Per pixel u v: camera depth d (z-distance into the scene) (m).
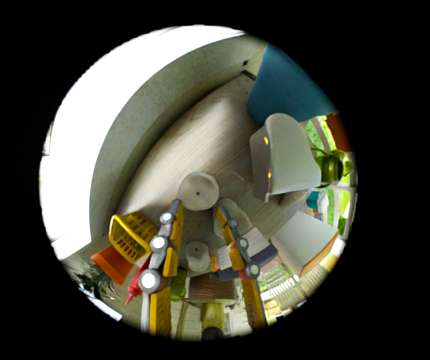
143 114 0.107
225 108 0.158
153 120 0.136
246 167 0.178
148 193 0.216
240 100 0.148
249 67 0.110
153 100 0.097
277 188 0.077
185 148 0.186
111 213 0.245
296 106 0.051
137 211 0.218
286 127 0.063
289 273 0.813
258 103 0.103
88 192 0.106
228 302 0.211
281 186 0.076
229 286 0.277
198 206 0.129
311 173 0.065
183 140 0.184
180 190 0.127
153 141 0.194
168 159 0.195
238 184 0.186
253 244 0.156
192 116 0.171
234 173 0.183
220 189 0.192
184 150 0.187
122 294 0.307
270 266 1.206
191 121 0.174
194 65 0.071
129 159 0.171
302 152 0.064
